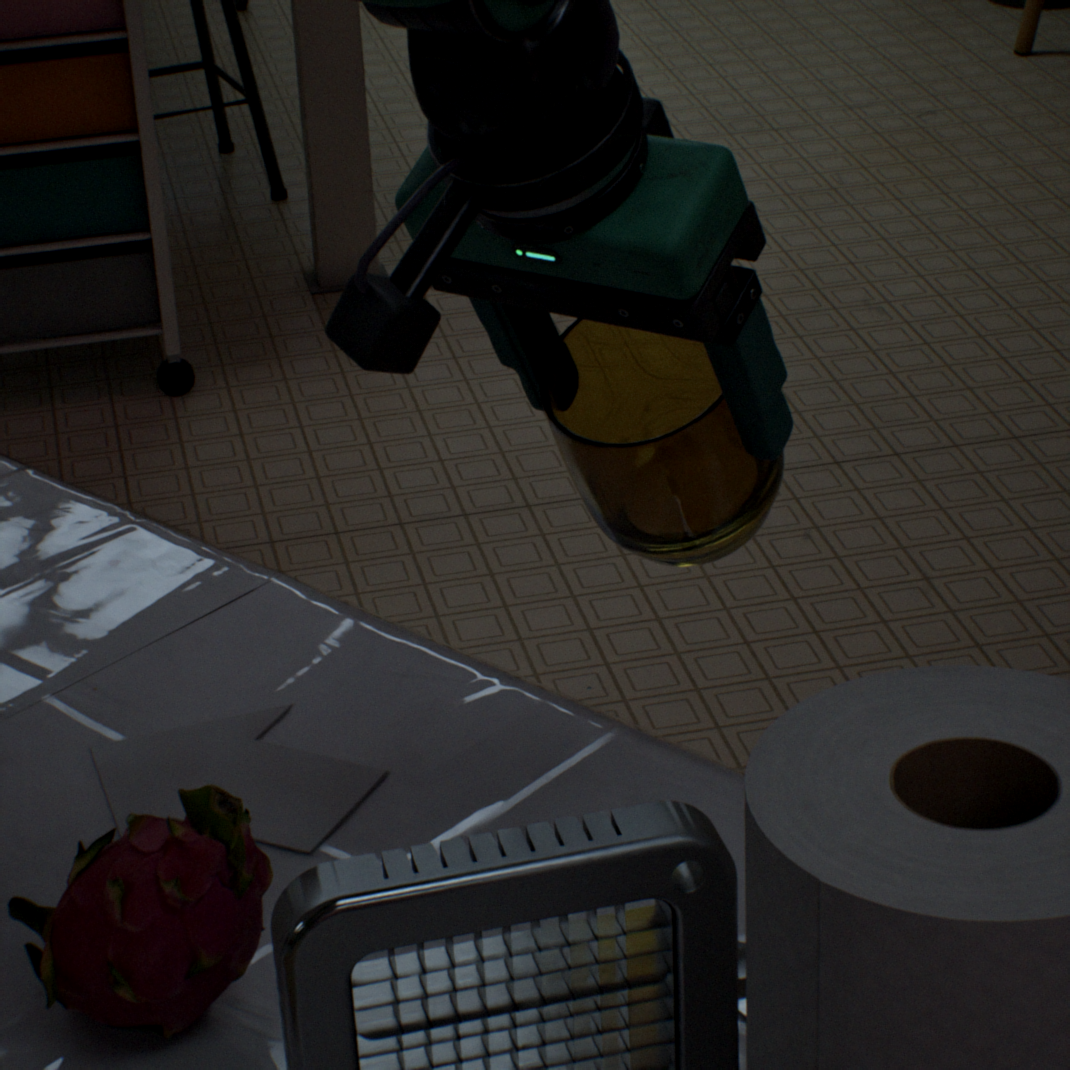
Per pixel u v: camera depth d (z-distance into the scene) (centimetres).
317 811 108.8
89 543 132.9
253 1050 94.9
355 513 299.5
